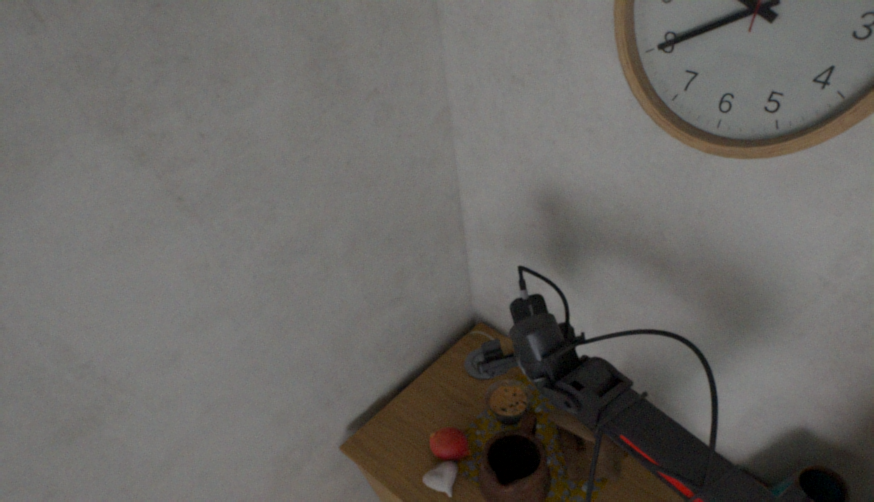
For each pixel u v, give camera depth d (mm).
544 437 1017
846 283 589
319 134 654
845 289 595
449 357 1159
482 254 1037
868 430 712
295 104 608
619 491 940
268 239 676
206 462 802
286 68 577
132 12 447
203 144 550
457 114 809
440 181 887
